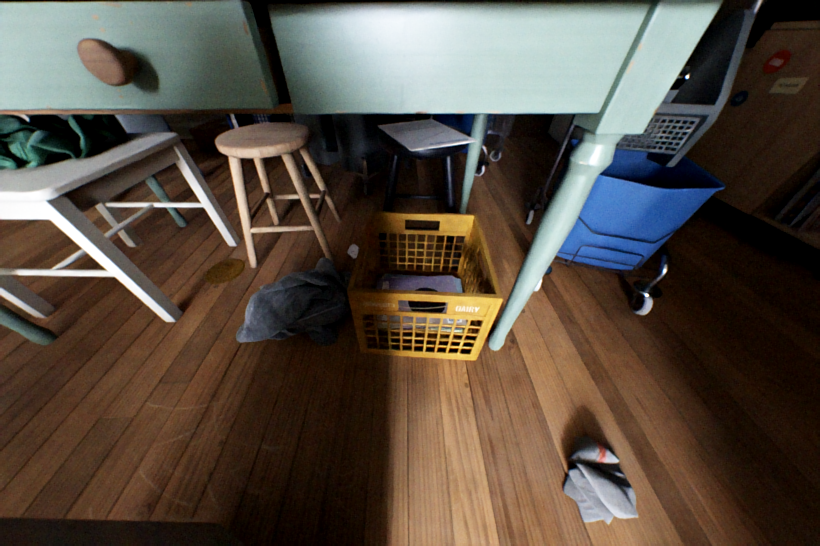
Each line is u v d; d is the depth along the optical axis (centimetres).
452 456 54.0
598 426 58.1
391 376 66.8
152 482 51.1
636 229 68.8
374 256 87.1
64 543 22.1
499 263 99.7
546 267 48.5
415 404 61.7
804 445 55.2
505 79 28.4
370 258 77.4
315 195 109.5
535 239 46.3
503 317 62.6
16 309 83.9
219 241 111.2
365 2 24.5
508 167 171.9
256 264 98.0
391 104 30.3
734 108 111.2
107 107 27.0
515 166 173.2
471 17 25.0
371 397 62.9
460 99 29.8
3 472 52.4
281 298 71.5
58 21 22.4
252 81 25.2
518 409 60.8
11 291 73.0
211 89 25.7
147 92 26.0
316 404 61.8
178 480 51.3
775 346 72.7
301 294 71.6
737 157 110.1
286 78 28.7
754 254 103.0
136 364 69.6
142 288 69.5
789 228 96.6
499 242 109.8
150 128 135.2
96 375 67.3
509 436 56.7
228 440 56.4
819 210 90.5
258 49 24.0
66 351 72.6
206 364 69.5
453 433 57.2
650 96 28.5
